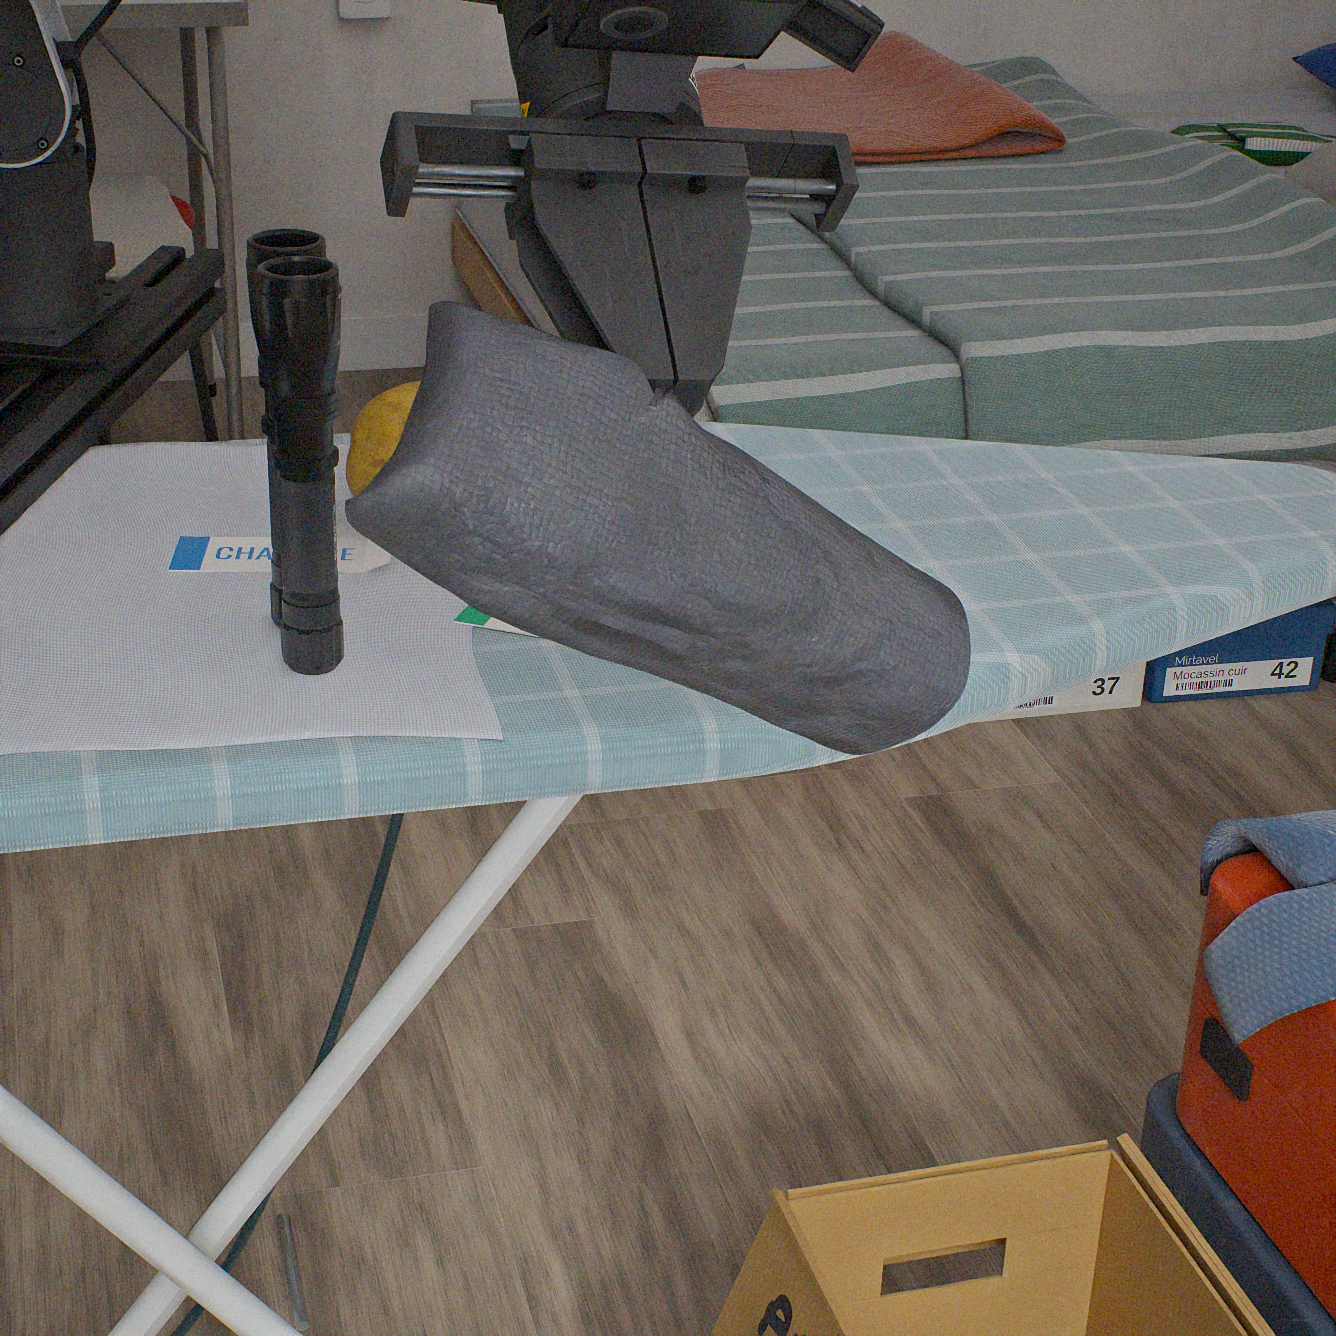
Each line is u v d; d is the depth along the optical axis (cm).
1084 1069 221.7
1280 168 355.5
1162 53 406.5
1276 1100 157.7
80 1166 117.1
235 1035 222.5
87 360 122.3
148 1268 193.0
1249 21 408.0
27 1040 220.9
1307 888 157.3
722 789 268.2
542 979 232.5
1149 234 298.4
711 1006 229.2
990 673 103.9
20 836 91.5
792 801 266.2
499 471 66.3
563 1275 193.7
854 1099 216.4
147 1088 214.8
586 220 72.3
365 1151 207.5
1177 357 262.1
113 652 102.0
